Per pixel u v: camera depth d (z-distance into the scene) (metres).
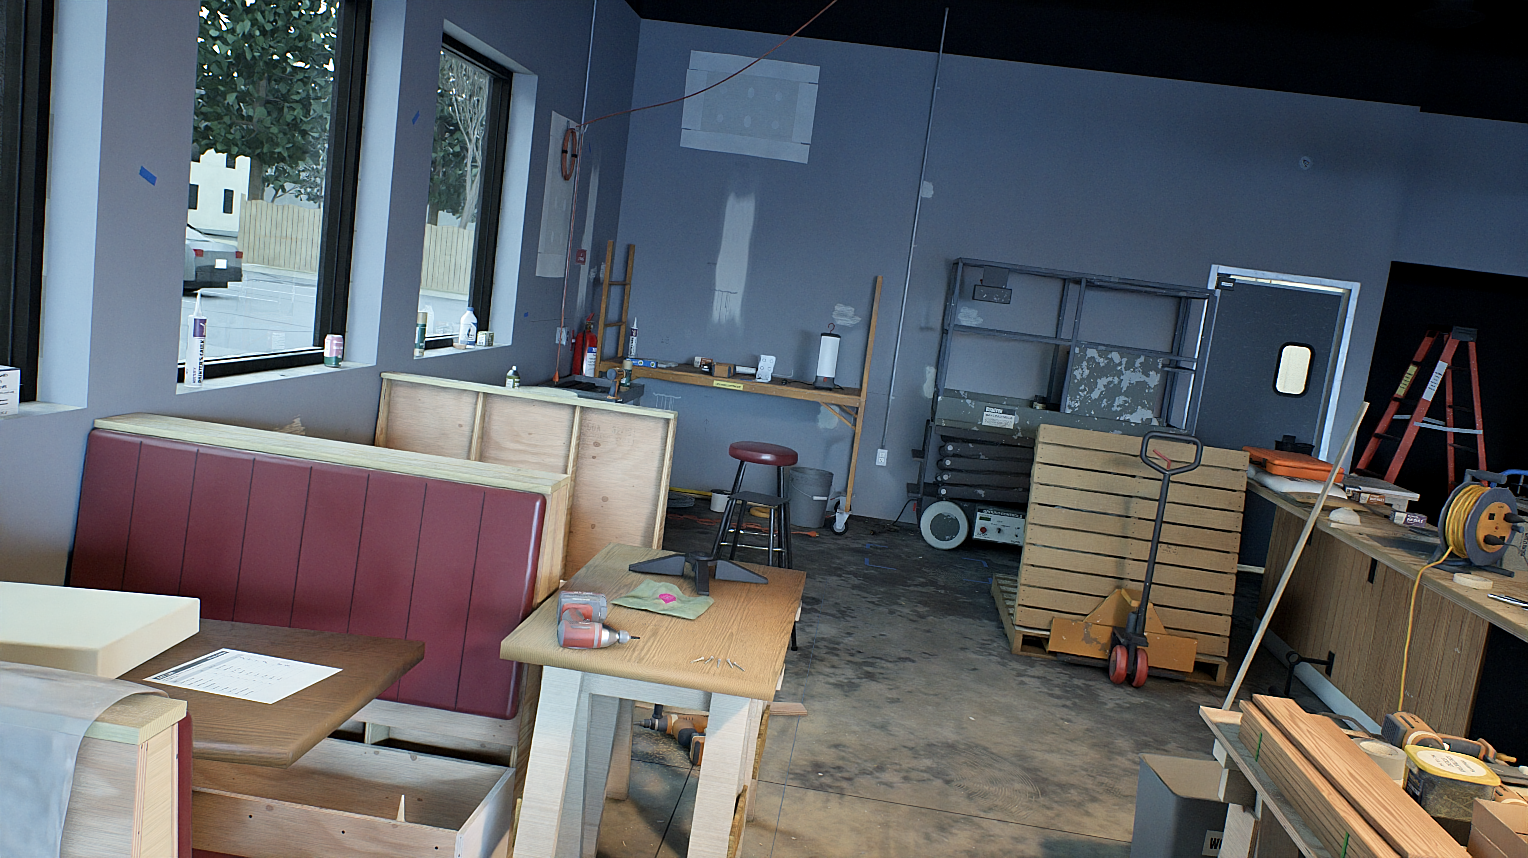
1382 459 10.510
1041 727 4.957
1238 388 8.663
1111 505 5.989
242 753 2.039
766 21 8.620
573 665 2.674
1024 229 8.624
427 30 4.987
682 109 8.754
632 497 5.012
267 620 3.112
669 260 8.898
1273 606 5.249
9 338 3.107
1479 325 10.375
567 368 8.023
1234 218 8.476
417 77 4.953
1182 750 4.908
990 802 4.147
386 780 3.160
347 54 4.749
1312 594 6.151
